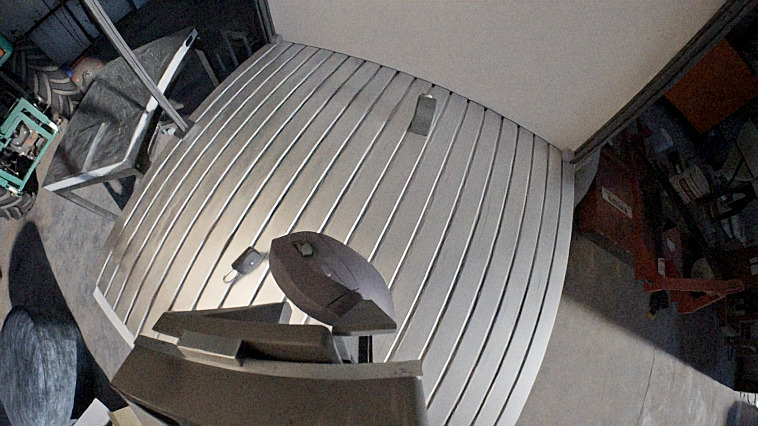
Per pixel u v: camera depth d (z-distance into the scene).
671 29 0.170
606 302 1.204
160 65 0.759
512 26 0.381
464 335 0.400
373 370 0.053
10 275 0.861
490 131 0.578
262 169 0.506
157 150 1.491
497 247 0.465
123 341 0.956
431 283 0.435
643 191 1.299
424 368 0.376
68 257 1.087
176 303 0.386
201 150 0.520
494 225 0.483
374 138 0.546
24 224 1.099
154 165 0.500
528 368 0.371
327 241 0.185
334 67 0.638
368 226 0.471
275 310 0.136
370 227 0.470
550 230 0.484
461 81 0.578
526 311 0.416
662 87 0.246
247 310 0.105
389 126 0.561
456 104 0.605
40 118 0.870
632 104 0.325
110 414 0.607
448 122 0.578
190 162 0.507
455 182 0.515
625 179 1.364
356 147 0.535
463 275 0.442
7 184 0.689
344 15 0.537
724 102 1.344
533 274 0.445
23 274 0.916
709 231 1.476
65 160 0.561
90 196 1.306
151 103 0.692
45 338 0.582
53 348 0.603
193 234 0.443
